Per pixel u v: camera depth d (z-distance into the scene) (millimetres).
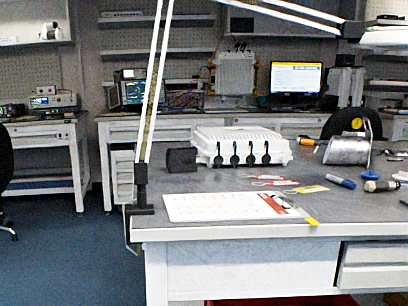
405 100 3814
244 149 1375
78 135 3519
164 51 813
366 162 1359
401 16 3578
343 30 783
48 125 3302
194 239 897
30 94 3900
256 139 1405
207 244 942
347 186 1135
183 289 995
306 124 3332
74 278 2594
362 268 964
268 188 1145
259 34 3407
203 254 953
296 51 3747
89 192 4335
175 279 982
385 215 924
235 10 3592
